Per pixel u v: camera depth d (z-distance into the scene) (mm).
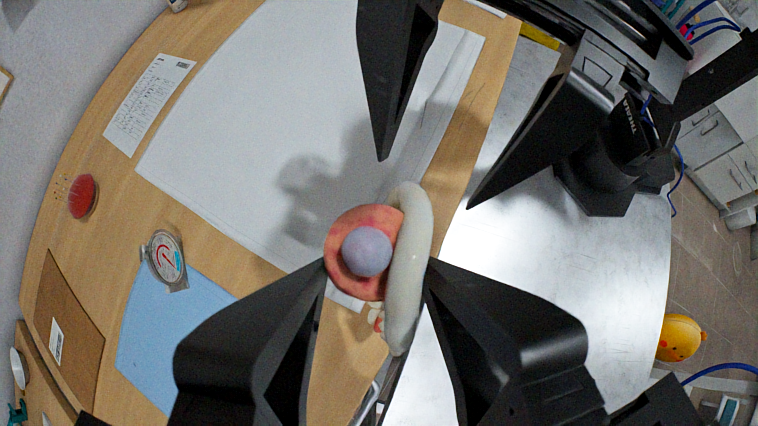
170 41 388
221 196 302
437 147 310
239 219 295
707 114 657
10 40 126
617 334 327
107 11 300
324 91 333
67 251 290
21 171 251
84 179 283
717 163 773
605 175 340
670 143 233
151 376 246
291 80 340
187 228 295
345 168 306
